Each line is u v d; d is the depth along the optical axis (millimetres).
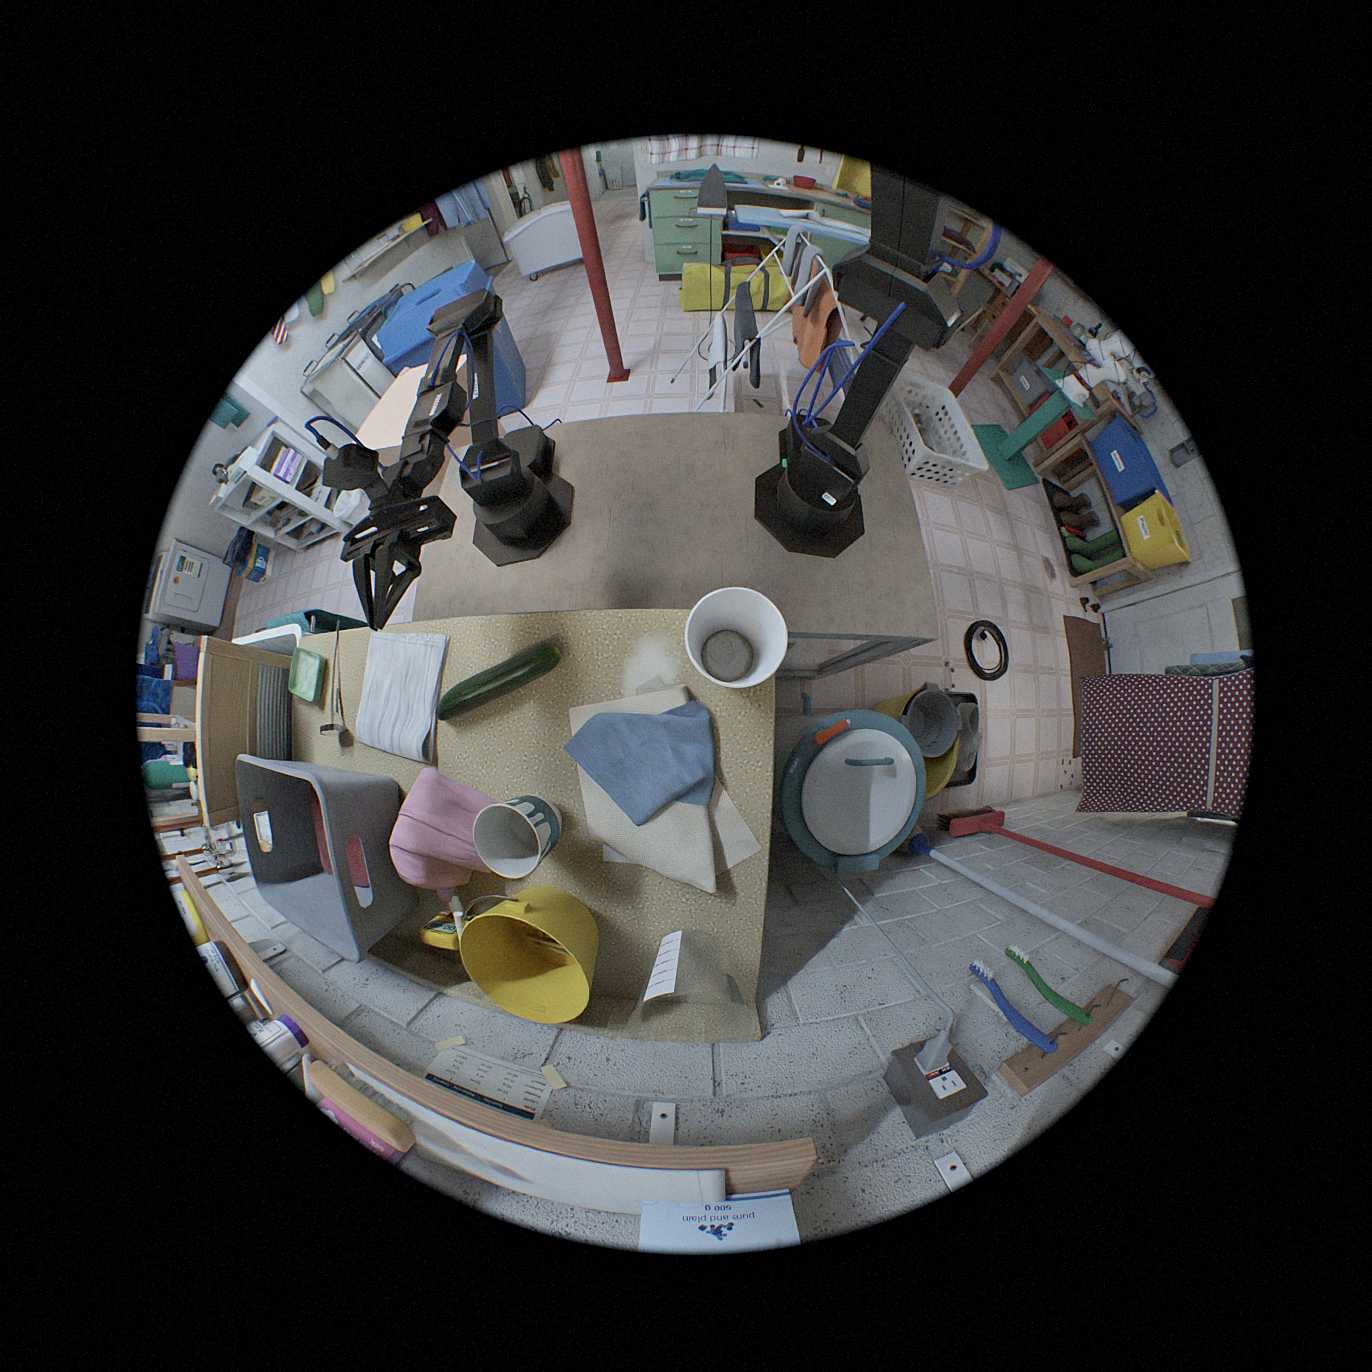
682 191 663
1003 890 501
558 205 812
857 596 563
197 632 1214
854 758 664
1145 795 503
